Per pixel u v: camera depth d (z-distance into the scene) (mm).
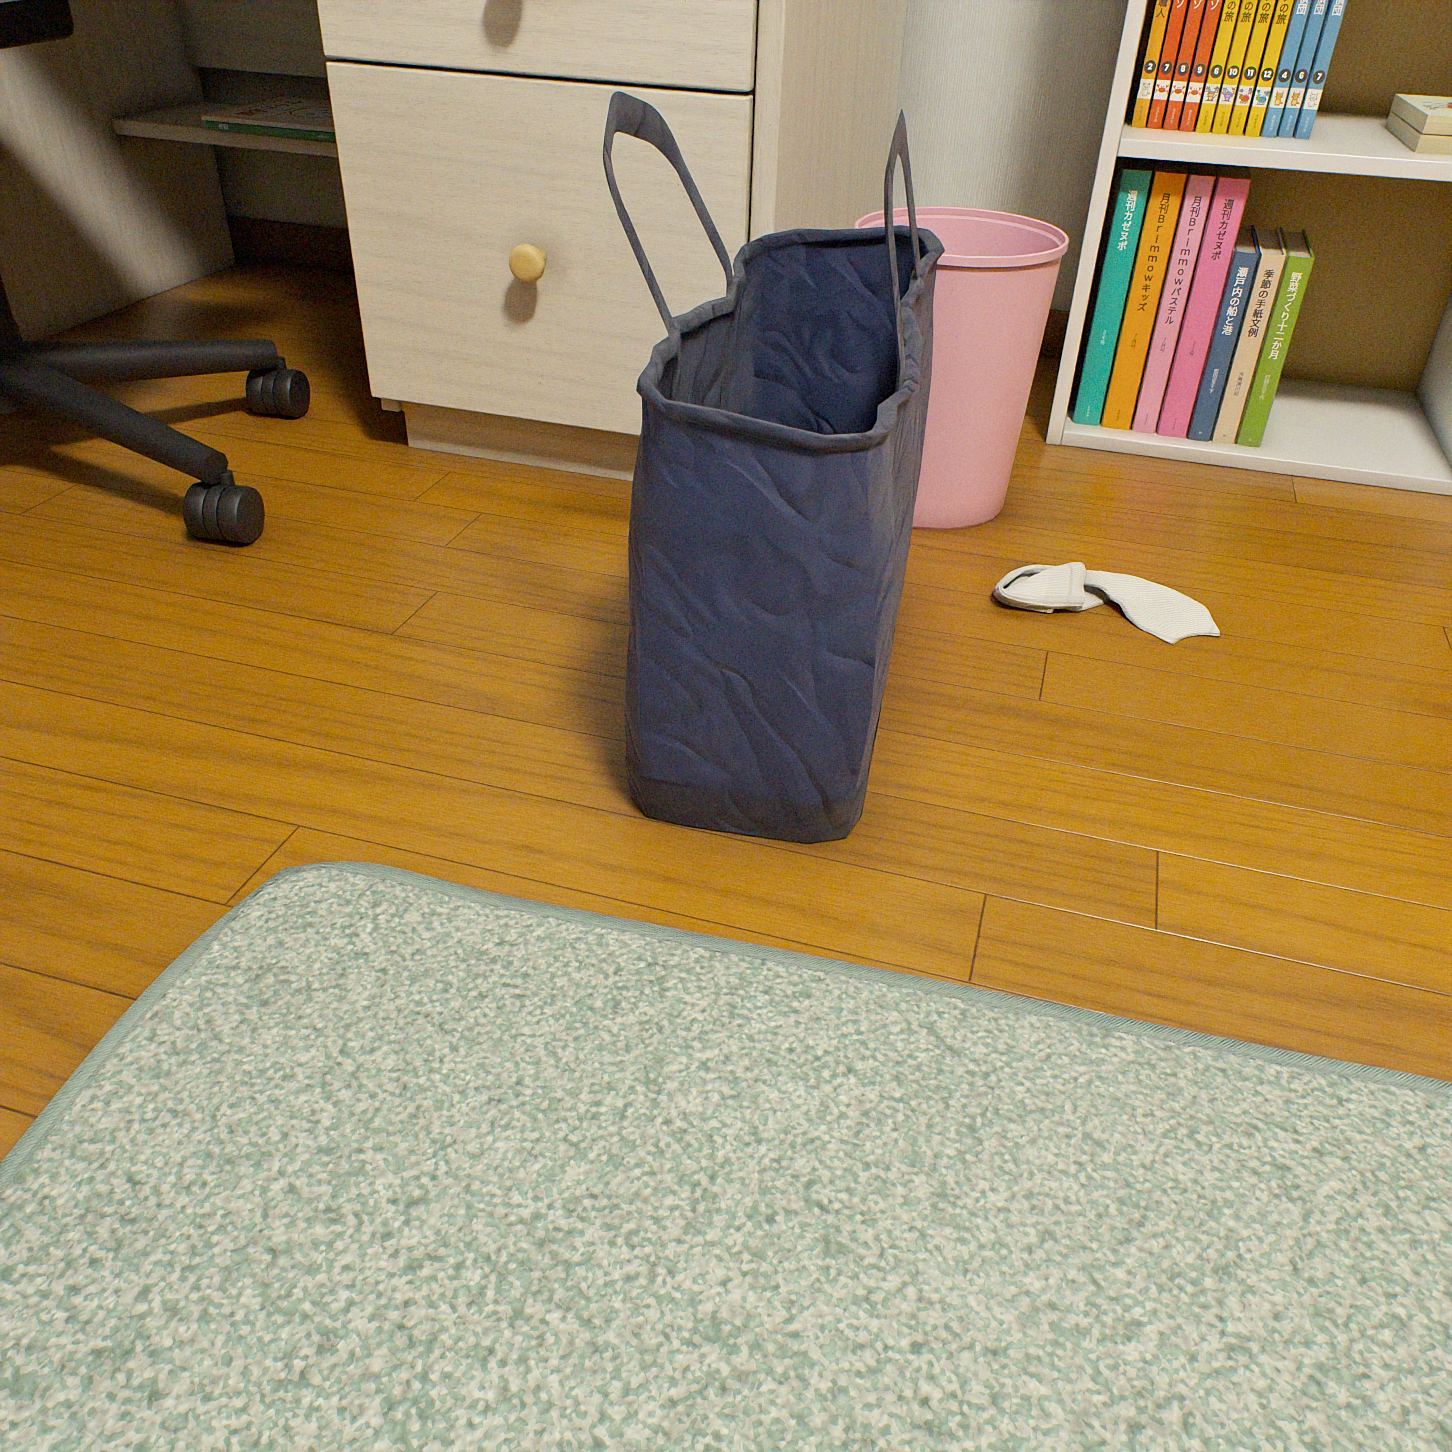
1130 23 1124
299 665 927
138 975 666
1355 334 1460
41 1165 557
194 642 950
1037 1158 577
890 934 709
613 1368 492
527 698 900
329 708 881
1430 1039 658
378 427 1325
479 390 1190
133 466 1219
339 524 1128
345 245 1797
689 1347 500
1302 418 1390
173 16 1633
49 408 1096
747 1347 500
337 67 1065
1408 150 1158
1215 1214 556
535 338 1144
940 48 1451
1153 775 846
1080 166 1474
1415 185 1366
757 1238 538
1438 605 1064
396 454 1266
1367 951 711
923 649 976
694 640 691
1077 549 1133
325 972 658
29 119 1451
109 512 1132
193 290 1718
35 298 1504
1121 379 1318
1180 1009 669
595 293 1104
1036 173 1491
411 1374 488
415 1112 588
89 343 1177
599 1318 509
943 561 1105
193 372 1249
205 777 811
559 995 651
